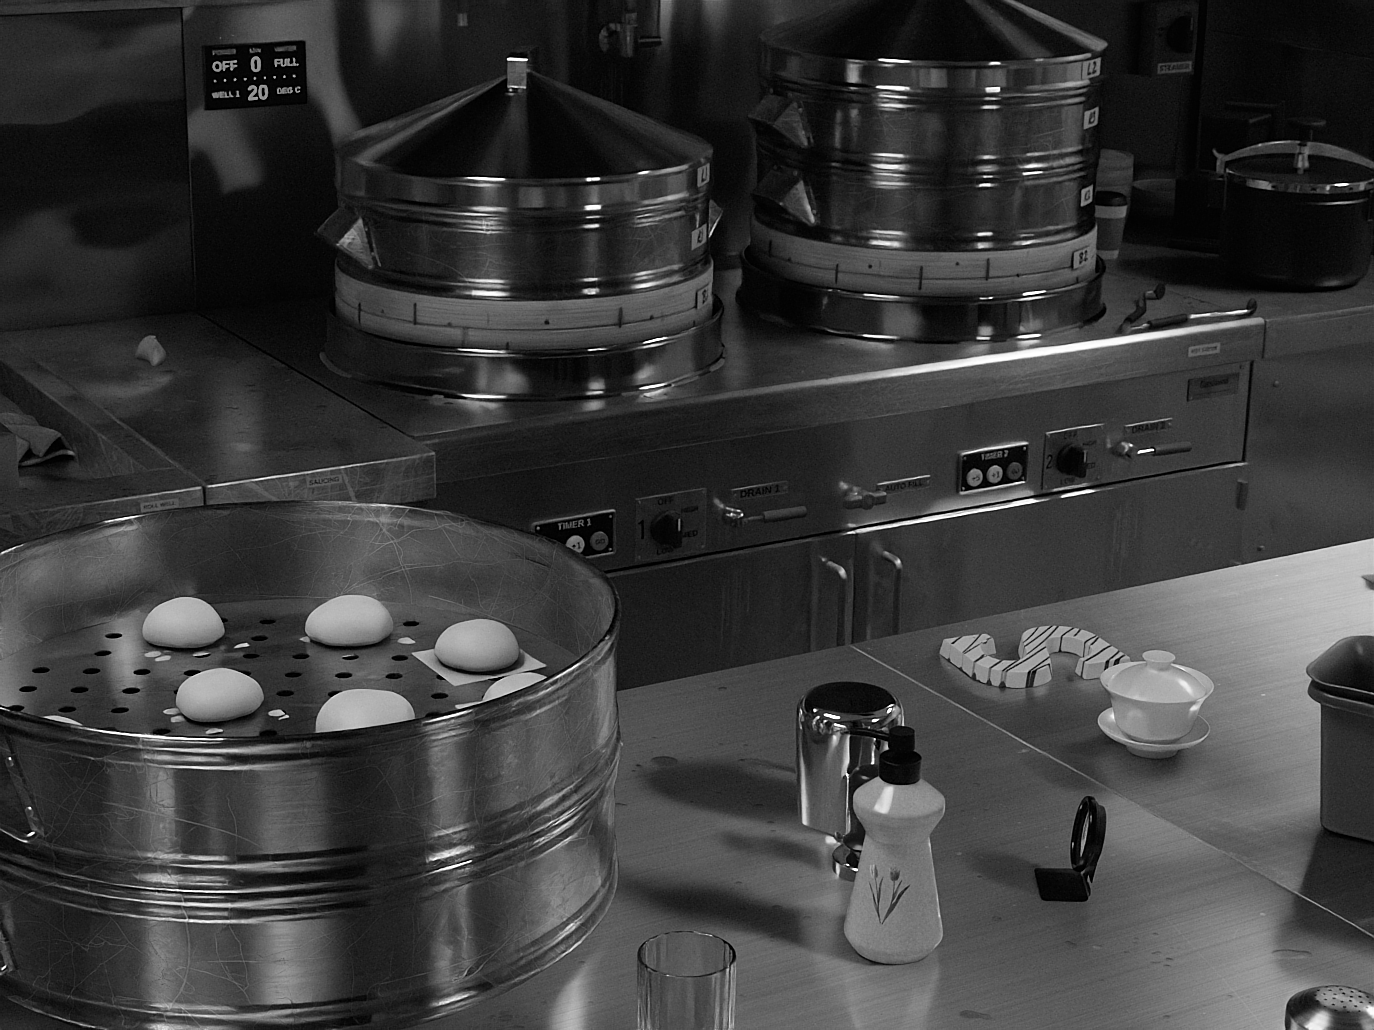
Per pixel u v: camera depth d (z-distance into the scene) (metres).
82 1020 1.760
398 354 3.411
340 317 3.538
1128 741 2.243
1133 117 4.671
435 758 1.729
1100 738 2.311
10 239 3.669
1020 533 3.758
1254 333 3.881
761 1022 1.807
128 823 1.704
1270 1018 1.823
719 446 3.461
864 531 3.609
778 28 3.847
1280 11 4.638
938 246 3.694
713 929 1.942
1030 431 3.735
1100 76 3.772
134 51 3.687
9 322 3.701
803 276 3.786
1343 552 2.828
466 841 1.762
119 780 1.696
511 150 3.362
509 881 1.800
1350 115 4.526
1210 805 2.174
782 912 1.971
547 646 2.095
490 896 1.790
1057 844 2.095
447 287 3.372
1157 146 4.719
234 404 3.342
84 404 3.331
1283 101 4.447
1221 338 3.849
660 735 2.302
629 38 4.012
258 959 1.729
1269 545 4.054
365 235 3.431
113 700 1.970
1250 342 3.882
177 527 2.148
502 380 3.374
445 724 1.722
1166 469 3.895
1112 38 4.598
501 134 3.393
